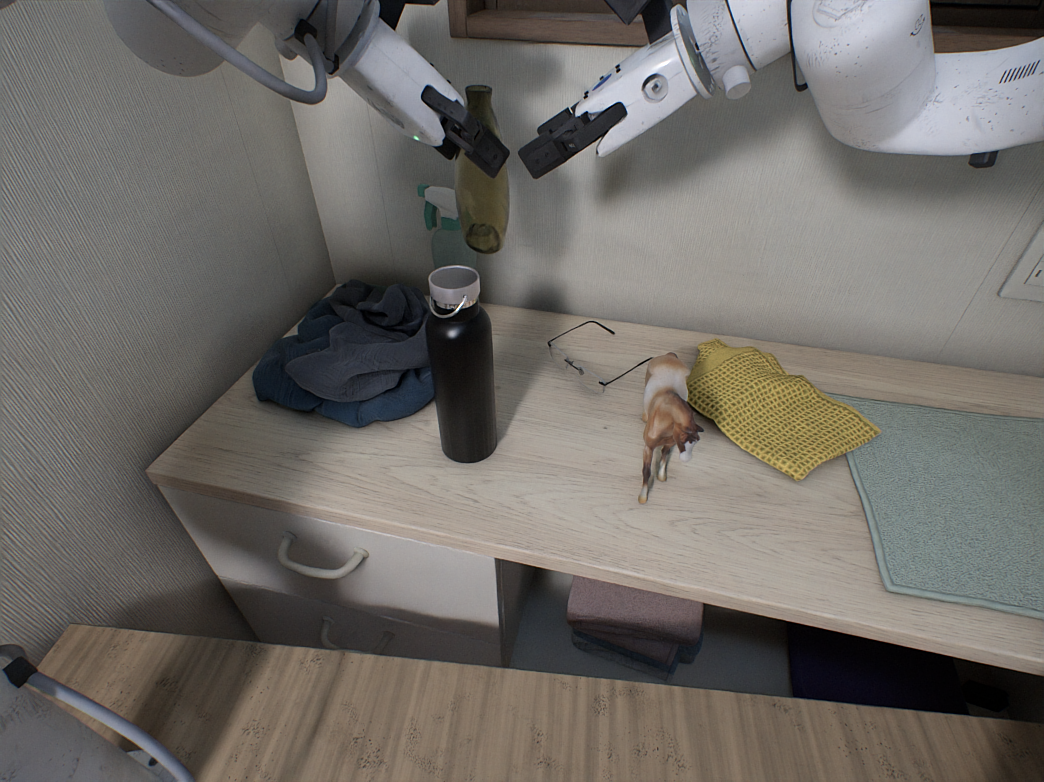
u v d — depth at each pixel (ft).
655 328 3.074
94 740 1.341
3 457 1.761
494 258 3.102
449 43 2.466
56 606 2.013
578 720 1.791
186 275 2.346
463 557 2.106
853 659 2.808
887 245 2.570
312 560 2.417
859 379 2.738
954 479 2.227
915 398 2.629
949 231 2.472
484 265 3.145
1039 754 1.726
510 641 2.763
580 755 1.715
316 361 2.313
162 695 1.840
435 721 1.786
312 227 3.151
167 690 1.852
